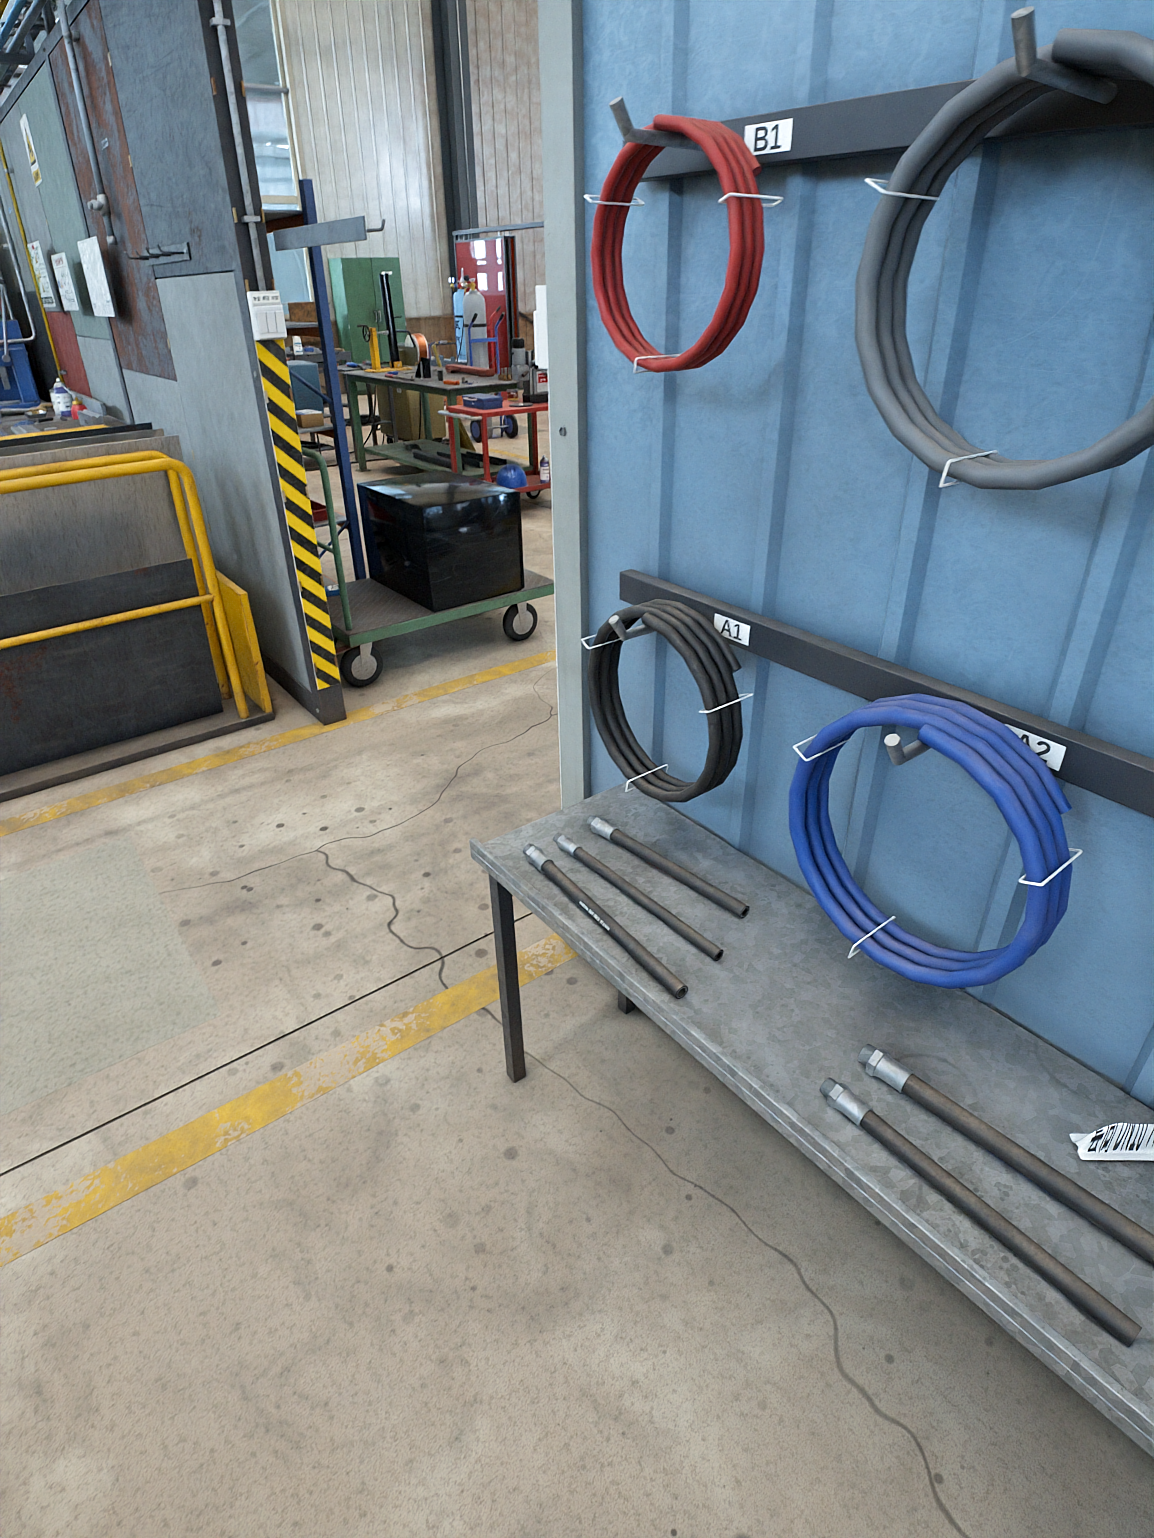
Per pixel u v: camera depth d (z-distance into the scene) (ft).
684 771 4.931
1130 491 2.574
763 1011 3.641
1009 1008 3.634
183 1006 6.208
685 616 4.006
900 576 3.328
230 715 10.148
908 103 2.607
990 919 3.511
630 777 4.585
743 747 4.388
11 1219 4.740
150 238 9.612
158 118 8.192
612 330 3.585
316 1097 5.507
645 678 4.938
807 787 3.704
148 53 7.865
